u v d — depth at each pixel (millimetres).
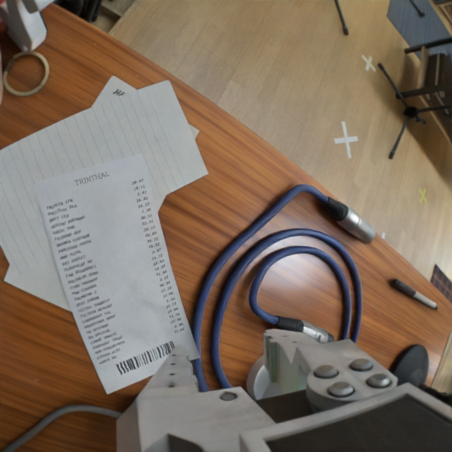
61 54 201
